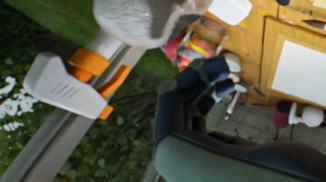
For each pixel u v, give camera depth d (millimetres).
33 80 149
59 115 381
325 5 226
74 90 178
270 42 388
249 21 363
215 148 82
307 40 347
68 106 174
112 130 2033
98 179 1618
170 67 4444
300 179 66
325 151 1034
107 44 204
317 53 375
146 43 164
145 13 150
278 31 348
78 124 393
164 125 95
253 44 436
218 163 76
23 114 2021
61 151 365
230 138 130
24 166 314
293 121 695
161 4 158
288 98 727
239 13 312
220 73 145
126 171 1538
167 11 162
